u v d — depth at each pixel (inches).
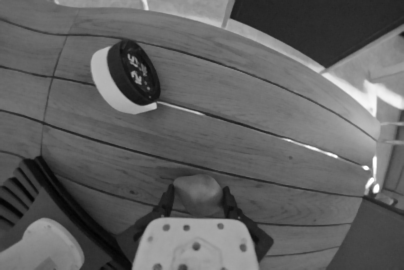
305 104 8.71
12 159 6.61
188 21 7.31
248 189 8.84
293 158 9.01
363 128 9.77
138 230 4.42
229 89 8.03
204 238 3.67
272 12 11.42
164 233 3.71
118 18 6.75
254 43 7.89
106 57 4.15
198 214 6.27
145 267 2.71
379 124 10.19
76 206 7.31
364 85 43.57
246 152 8.55
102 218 7.93
